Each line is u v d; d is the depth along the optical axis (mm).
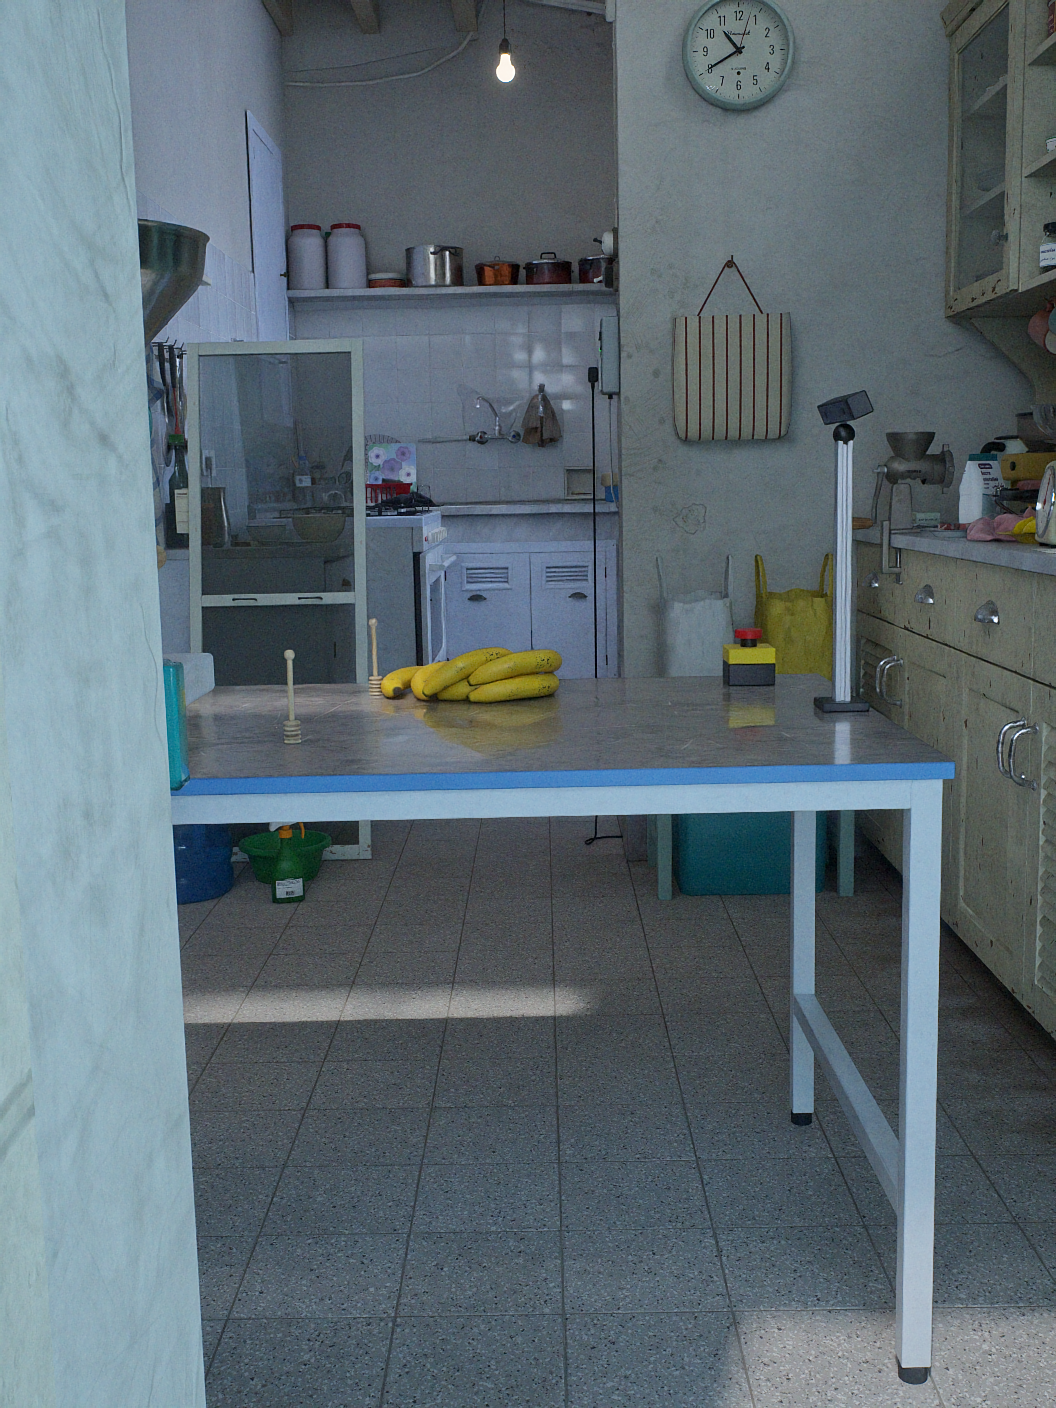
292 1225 2064
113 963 531
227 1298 1881
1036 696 2480
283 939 3377
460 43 6643
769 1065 2592
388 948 3295
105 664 529
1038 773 2477
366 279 6640
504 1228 2044
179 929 3472
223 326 5264
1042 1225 2021
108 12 549
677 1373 1703
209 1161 2267
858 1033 2732
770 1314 1819
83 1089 495
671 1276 1911
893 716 3499
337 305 6788
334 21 6621
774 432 3791
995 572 2690
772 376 3756
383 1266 1951
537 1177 2192
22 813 442
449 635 6422
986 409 3846
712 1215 2067
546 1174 2201
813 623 3568
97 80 534
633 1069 2587
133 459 571
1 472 431
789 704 1977
